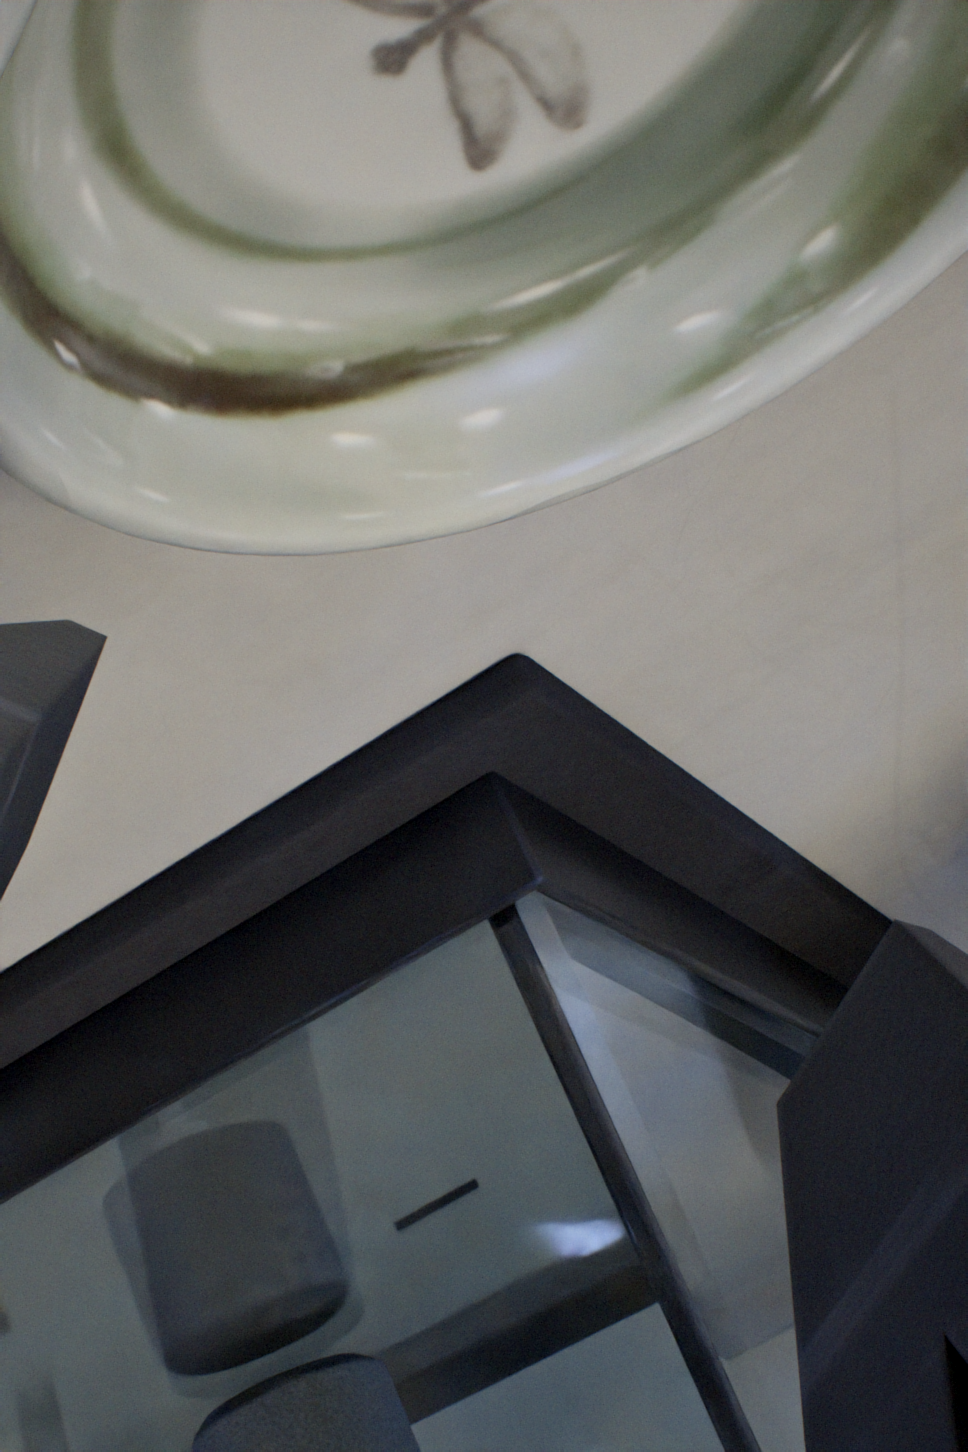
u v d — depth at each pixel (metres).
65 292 0.185
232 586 0.255
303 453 0.207
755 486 0.278
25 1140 0.322
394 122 0.190
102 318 0.189
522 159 0.200
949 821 0.395
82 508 0.192
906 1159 0.089
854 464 0.282
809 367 0.214
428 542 0.262
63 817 0.285
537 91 0.193
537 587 0.280
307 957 0.308
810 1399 0.091
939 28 0.196
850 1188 0.093
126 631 0.255
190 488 0.199
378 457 0.211
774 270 0.211
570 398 0.215
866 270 0.209
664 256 0.212
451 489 0.213
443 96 0.190
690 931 0.349
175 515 0.198
